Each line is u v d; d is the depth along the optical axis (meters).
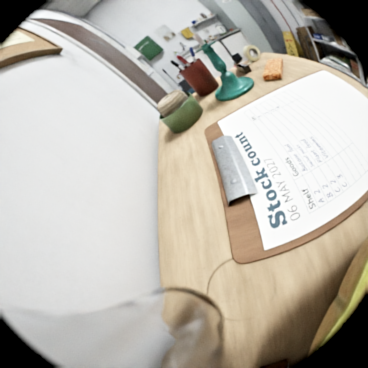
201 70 0.266
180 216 0.180
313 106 0.099
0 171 0.056
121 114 0.309
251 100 0.195
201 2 0.894
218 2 0.717
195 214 0.166
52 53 0.145
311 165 0.088
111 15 0.989
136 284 0.133
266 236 0.095
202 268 0.122
